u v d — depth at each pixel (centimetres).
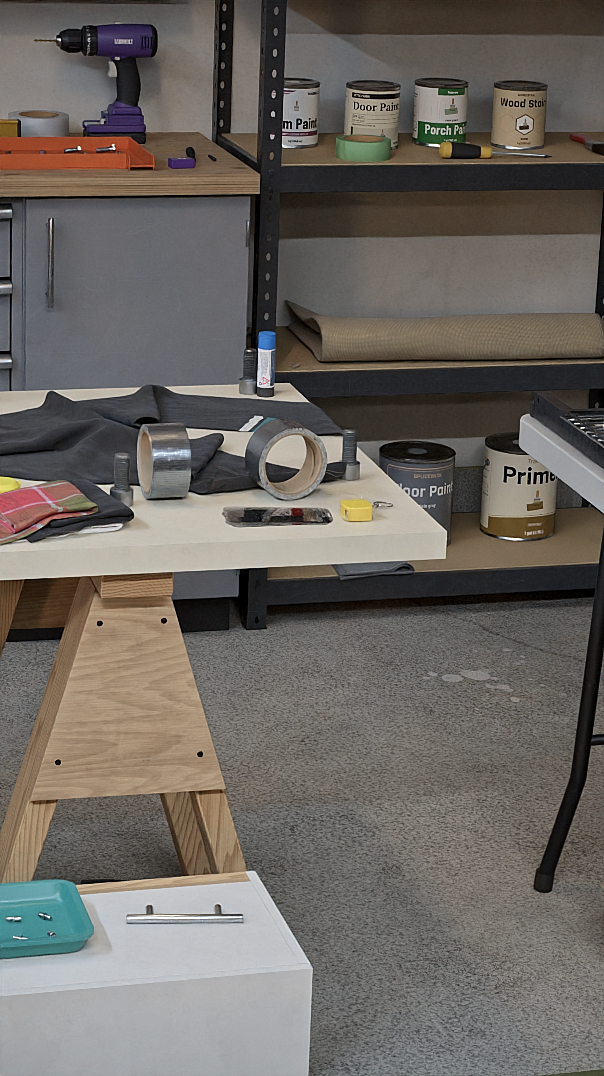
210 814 339.1
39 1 519.5
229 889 301.6
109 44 511.6
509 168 511.9
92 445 353.1
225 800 339.1
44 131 513.3
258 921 293.9
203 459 349.9
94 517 322.4
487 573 536.5
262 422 375.2
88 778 332.3
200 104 534.0
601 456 371.6
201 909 296.3
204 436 361.9
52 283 484.1
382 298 556.5
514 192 557.2
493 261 560.6
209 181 487.6
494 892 412.8
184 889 301.2
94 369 495.1
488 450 554.5
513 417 572.5
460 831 434.9
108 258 489.5
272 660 509.9
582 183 516.8
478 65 546.9
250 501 338.5
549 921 403.6
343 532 327.2
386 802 445.4
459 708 488.8
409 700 491.9
